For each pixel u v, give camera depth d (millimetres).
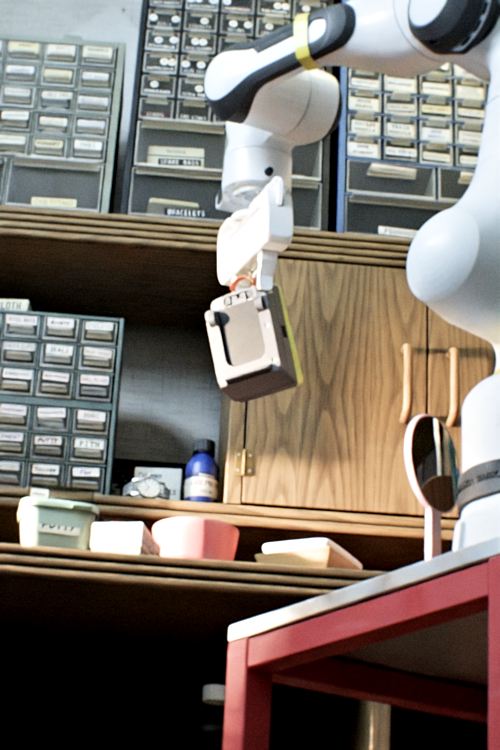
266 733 1427
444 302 1492
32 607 1905
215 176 2441
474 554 1221
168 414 2563
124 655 2097
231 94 1964
